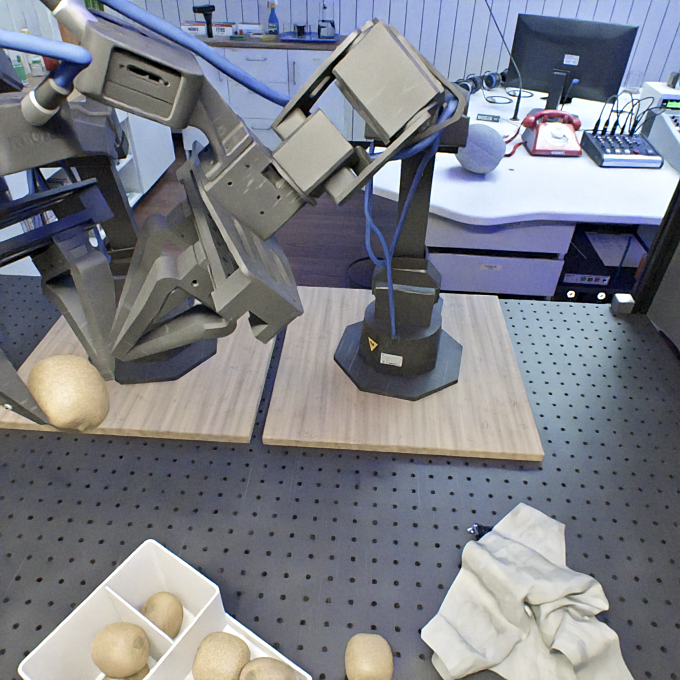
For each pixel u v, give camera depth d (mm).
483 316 998
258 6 3818
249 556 637
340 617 583
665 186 1929
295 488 713
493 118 2490
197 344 905
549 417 821
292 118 287
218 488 711
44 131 226
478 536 650
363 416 795
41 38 188
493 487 719
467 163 1923
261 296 243
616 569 632
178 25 3929
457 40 3844
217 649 470
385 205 3547
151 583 554
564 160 2118
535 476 734
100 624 506
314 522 673
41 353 894
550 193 1863
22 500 699
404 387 832
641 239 2377
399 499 702
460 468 743
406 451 758
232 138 264
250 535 658
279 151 279
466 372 875
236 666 462
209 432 765
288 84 3723
